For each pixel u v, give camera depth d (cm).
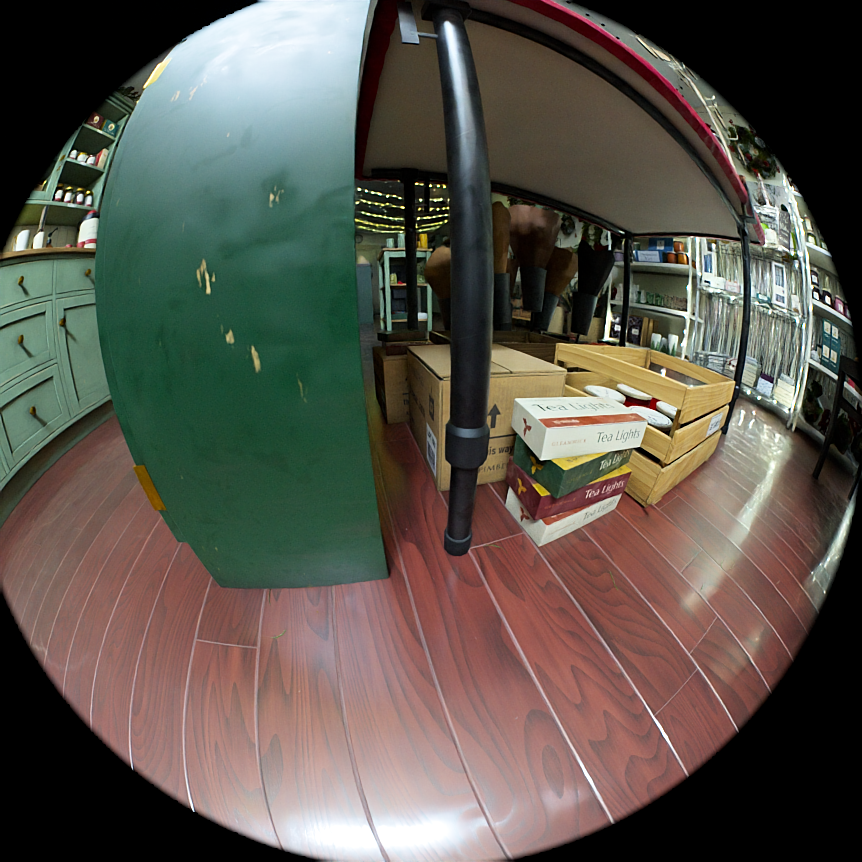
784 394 45.3
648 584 20.1
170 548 25.6
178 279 11.5
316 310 15.0
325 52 5.3
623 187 42.9
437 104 26.8
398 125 34.3
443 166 54.7
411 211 62.2
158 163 6.5
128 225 7.9
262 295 13.7
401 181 59.0
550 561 26.8
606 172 38.9
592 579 23.2
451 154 13.5
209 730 7.0
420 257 245.7
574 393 45.5
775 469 27.0
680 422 24.9
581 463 25.3
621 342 98.0
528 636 18.9
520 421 31.0
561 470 25.0
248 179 10.1
